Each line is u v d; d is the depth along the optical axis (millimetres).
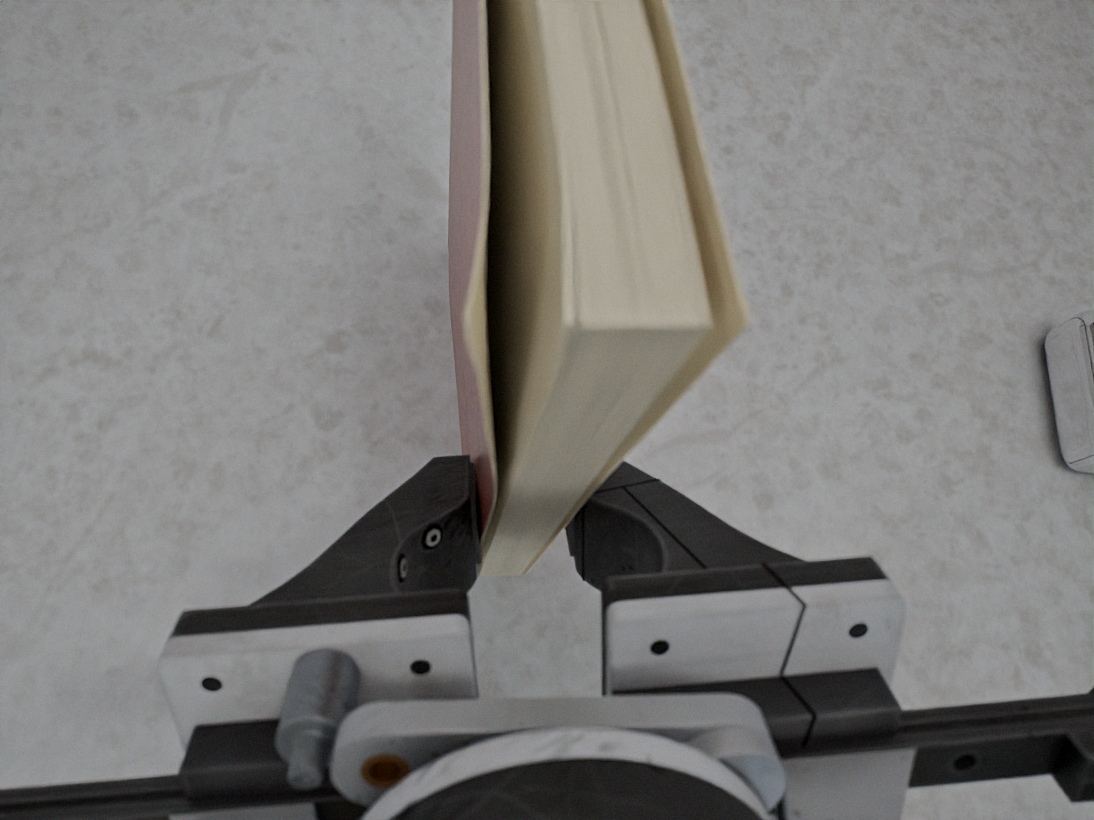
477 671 232
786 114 303
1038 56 325
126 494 235
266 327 255
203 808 113
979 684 247
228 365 250
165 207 263
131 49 279
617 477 174
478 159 92
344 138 278
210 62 281
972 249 294
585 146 77
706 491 255
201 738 116
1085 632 256
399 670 117
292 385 251
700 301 73
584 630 239
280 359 253
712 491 256
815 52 313
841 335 277
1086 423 258
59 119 268
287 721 103
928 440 269
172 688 115
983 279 291
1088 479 272
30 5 280
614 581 123
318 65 286
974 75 319
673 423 261
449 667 117
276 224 266
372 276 264
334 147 277
